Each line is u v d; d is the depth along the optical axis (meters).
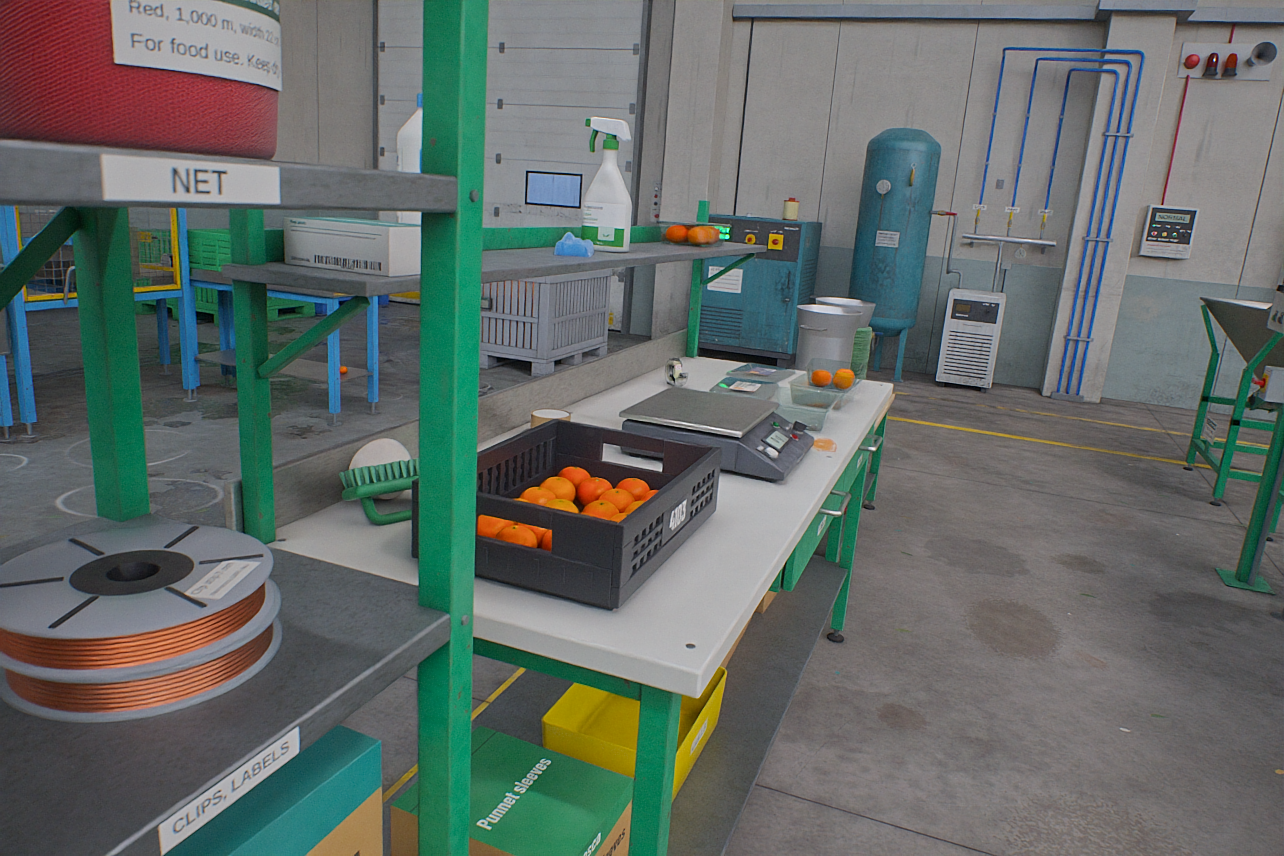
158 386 5.407
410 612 0.820
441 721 0.857
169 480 3.818
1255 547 3.528
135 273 4.679
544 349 6.441
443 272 0.747
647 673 0.970
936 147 6.966
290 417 4.946
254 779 0.608
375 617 0.805
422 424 0.789
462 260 0.745
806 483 1.629
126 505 0.974
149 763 0.584
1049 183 7.190
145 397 5.132
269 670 0.706
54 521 3.294
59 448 4.121
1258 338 4.748
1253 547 3.531
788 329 7.445
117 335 0.930
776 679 2.093
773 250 7.348
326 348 6.985
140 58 0.562
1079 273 6.970
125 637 0.617
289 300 8.217
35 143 0.403
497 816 1.306
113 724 0.621
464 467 0.802
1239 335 4.931
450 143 0.718
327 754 0.825
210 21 0.586
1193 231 6.858
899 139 6.913
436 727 0.861
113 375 0.933
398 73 9.173
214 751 0.601
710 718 1.798
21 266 0.848
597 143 8.537
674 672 0.957
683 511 1.238
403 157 1.208
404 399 5.548
